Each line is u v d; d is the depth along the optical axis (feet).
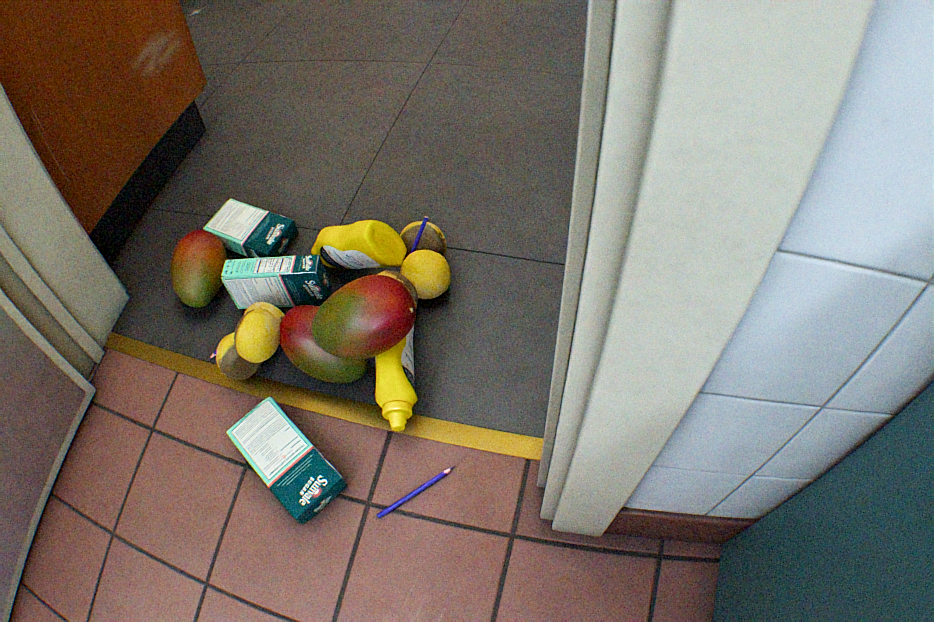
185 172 3.828
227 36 5.243
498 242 3.273
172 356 2.840
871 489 1.101
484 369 2.784
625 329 0.981
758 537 1.781
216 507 2.333
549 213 3.401
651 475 1.664
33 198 2.154
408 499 2.377
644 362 1.054
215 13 5.739
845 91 0.566
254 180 3.705
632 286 0.884
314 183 3.645
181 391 2.715
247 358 2.490
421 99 4.175
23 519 1.999
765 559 1.650
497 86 4.250
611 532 2.244
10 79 2.027
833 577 1.142
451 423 2.608
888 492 1.014
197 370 2.786
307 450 2.389
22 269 2.111
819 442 1.296
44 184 2.219
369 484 2.432
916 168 0.610
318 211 3.482
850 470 1.243
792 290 0.872
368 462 2.498
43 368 2.221
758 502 1.736
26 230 2.138
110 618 1.896
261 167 3.786
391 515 2.342
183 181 3.764
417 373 2.779
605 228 0.861
